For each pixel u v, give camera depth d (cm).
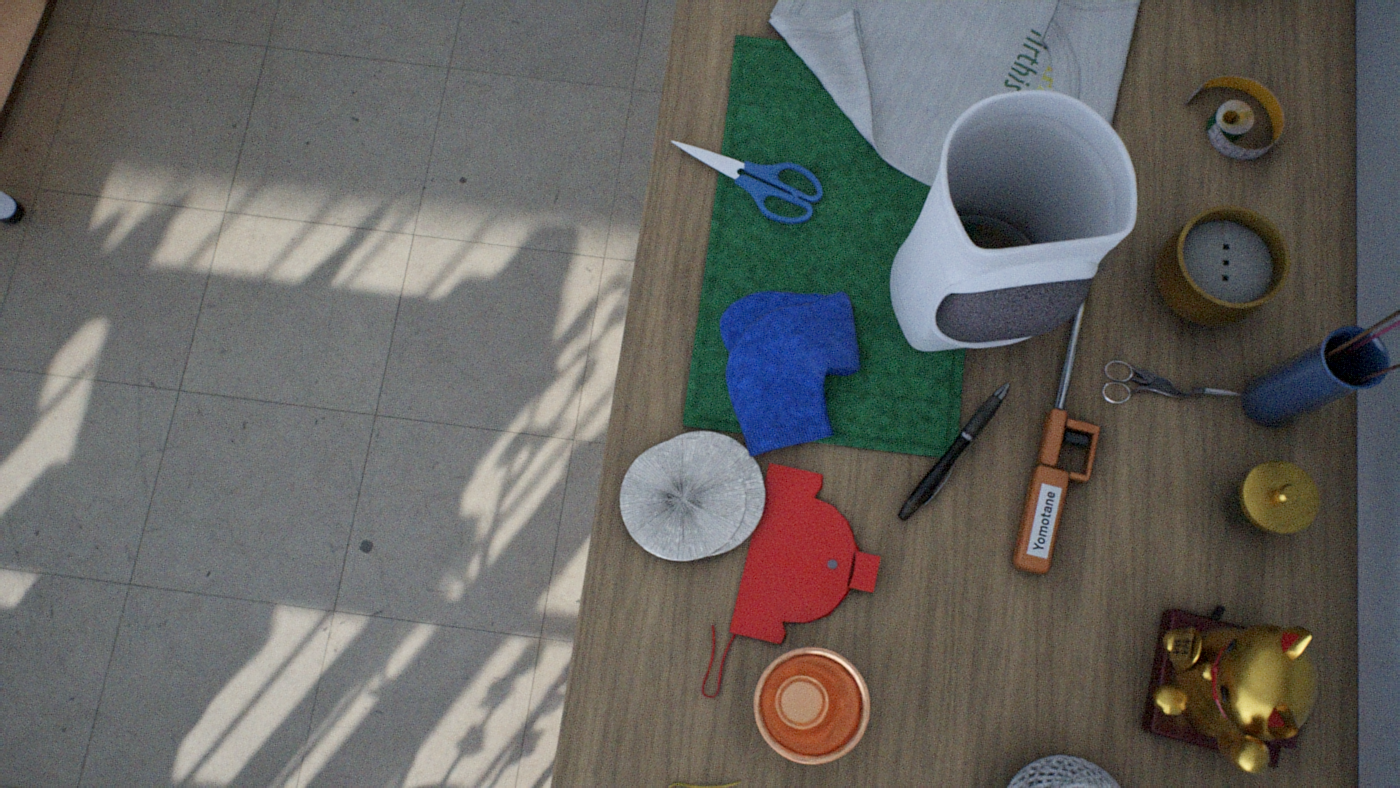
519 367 174.1
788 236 97.6
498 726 161.3
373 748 160.5
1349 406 94.6
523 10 188.9
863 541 91.7
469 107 184.6
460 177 181.6
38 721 161.2
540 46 187.3
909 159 99.1
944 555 91.5
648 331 95.9
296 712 161.6
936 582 90.9
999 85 101.1
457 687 162.5
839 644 89.7
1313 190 99.3
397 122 183.9
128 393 172.8
